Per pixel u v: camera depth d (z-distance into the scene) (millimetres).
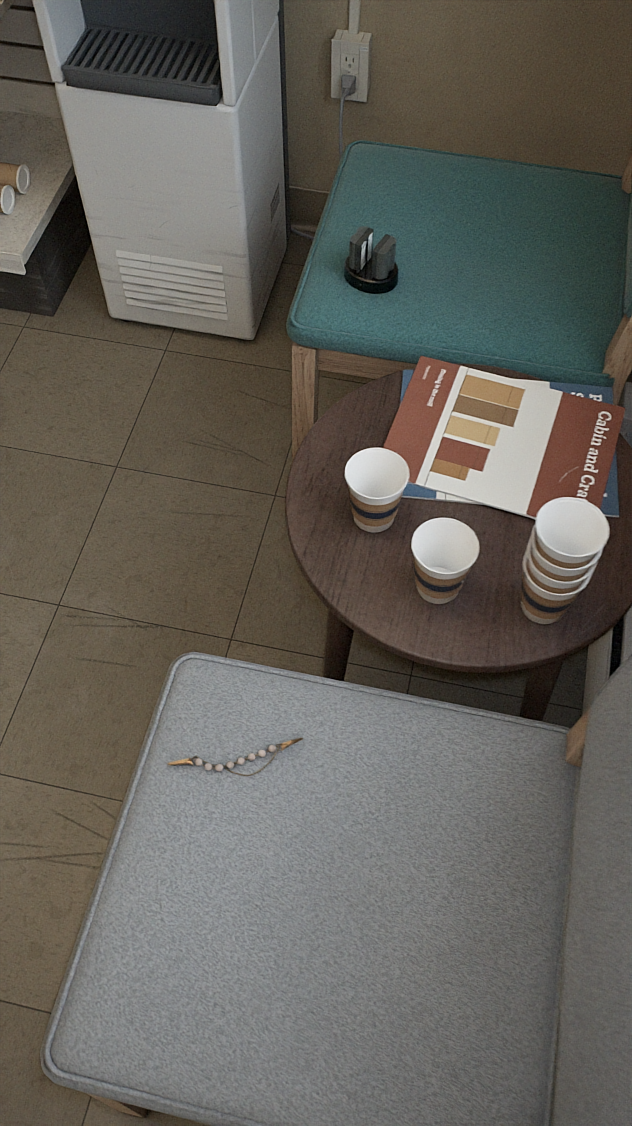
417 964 942
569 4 1711
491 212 1526
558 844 1004
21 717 1598
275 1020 913
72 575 1740
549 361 1363
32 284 2010
